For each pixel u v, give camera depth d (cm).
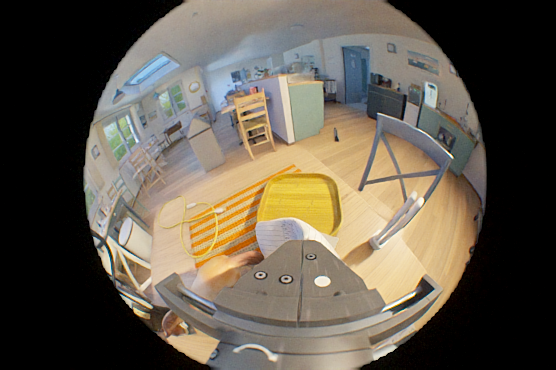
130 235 42.8
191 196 39.7
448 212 61.6
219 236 27.7
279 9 77.5
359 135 200.2
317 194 32.0
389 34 81.6
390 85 172.8
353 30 134.4
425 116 119.5
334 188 32.1
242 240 26.7
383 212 53.2
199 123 136.4
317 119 192.7
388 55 132.9
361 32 131.9
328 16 93.9
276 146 201.5
